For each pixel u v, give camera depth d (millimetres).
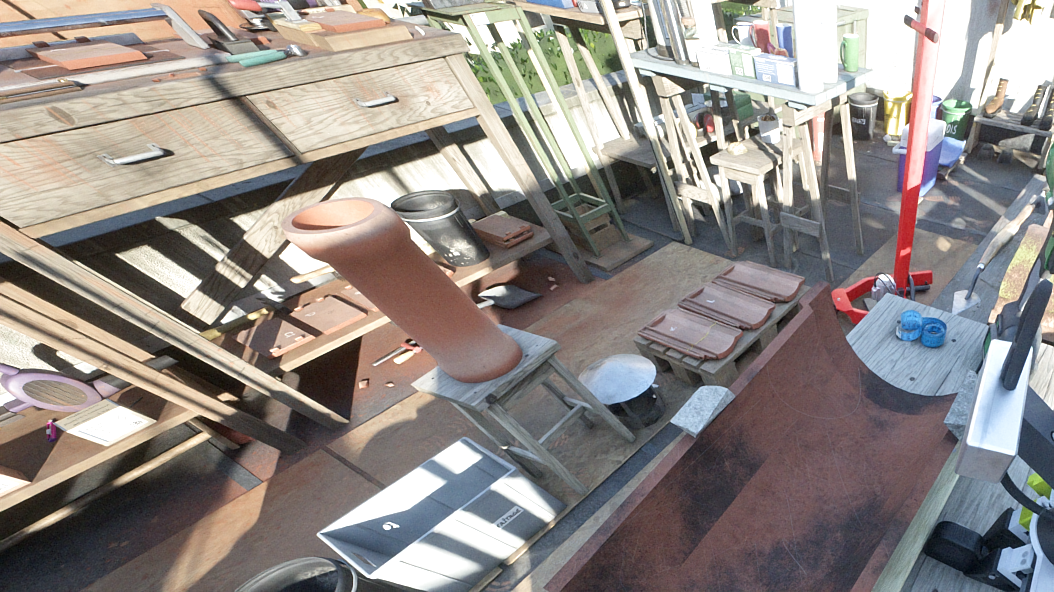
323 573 1022
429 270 846
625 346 1808
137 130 985
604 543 251
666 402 1629
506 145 1577
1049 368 510
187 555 1218
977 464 170
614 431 1537
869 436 409
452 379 1021
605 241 2222
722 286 1757
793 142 2014
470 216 1995
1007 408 170
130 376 1114
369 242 744
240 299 1535
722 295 1729
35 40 1067
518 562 1250
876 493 356
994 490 405
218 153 1086
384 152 1675
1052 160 352
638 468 1459
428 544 1035
